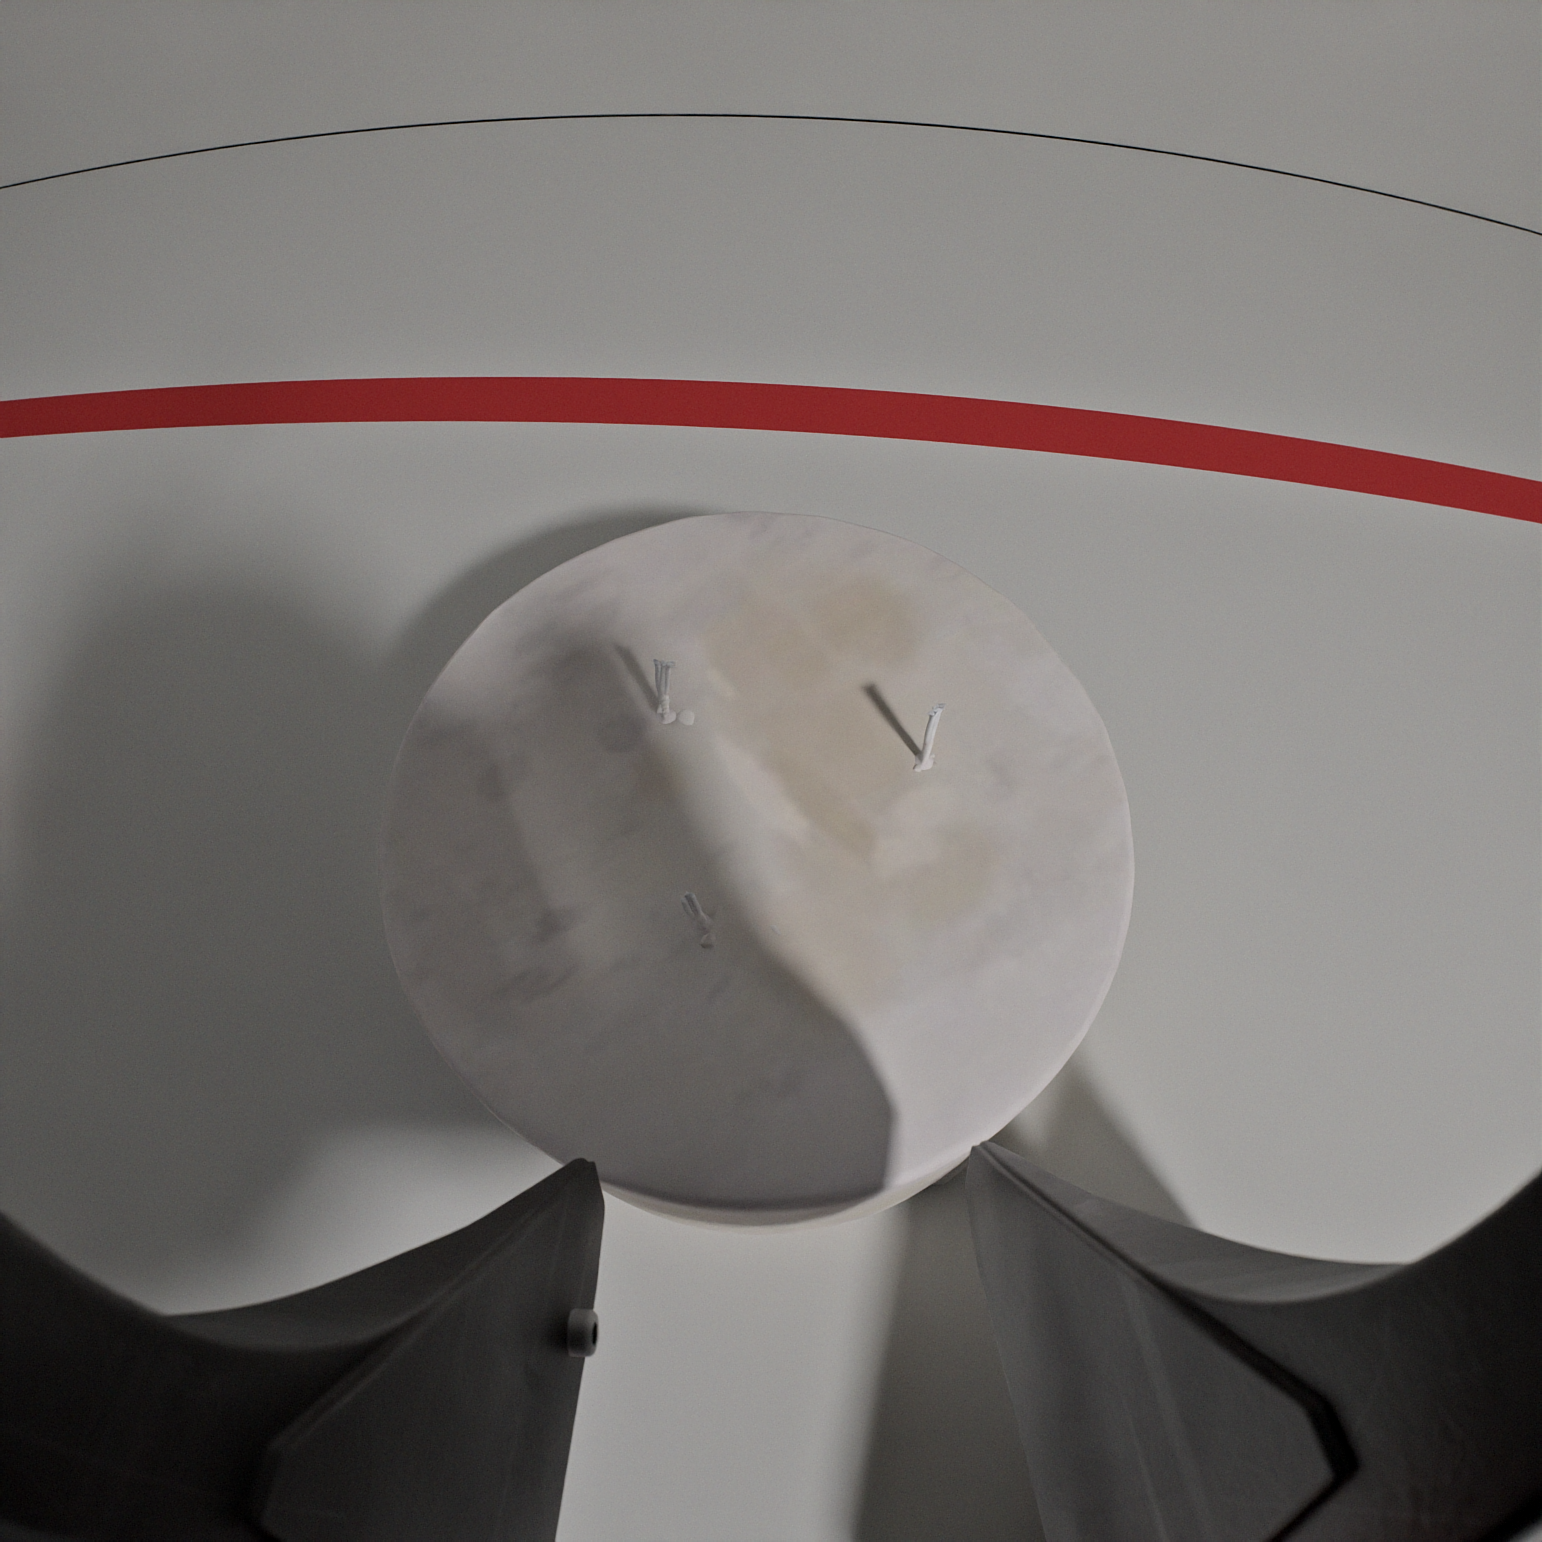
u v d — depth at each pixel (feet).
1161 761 0.896
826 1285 0.679
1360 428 1.139
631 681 0.676
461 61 1.453
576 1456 0.615
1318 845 0.851
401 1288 0.247
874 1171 0.515
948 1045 0.550
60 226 1.479
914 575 0.721
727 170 1.428
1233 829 0.860
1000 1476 0.606
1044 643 0.689
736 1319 0.667
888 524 1.042
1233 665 0.951
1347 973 0.789
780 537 0.739
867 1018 0.559
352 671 0.954
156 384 1.206
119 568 1.034
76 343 1.275
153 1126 0.726
